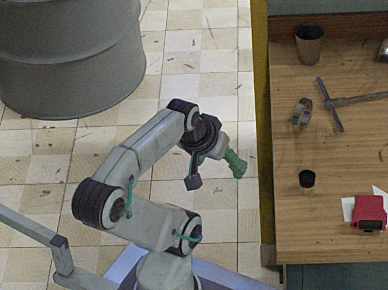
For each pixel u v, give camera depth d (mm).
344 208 2002
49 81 3585
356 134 2170
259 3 2415
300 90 2303
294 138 2177
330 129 2190
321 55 2398
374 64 2355
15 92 3689
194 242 1682
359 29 2422
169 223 1604
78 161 3523
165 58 3947
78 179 3451
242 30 4050
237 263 3098
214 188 3362
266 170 2801
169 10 4205
